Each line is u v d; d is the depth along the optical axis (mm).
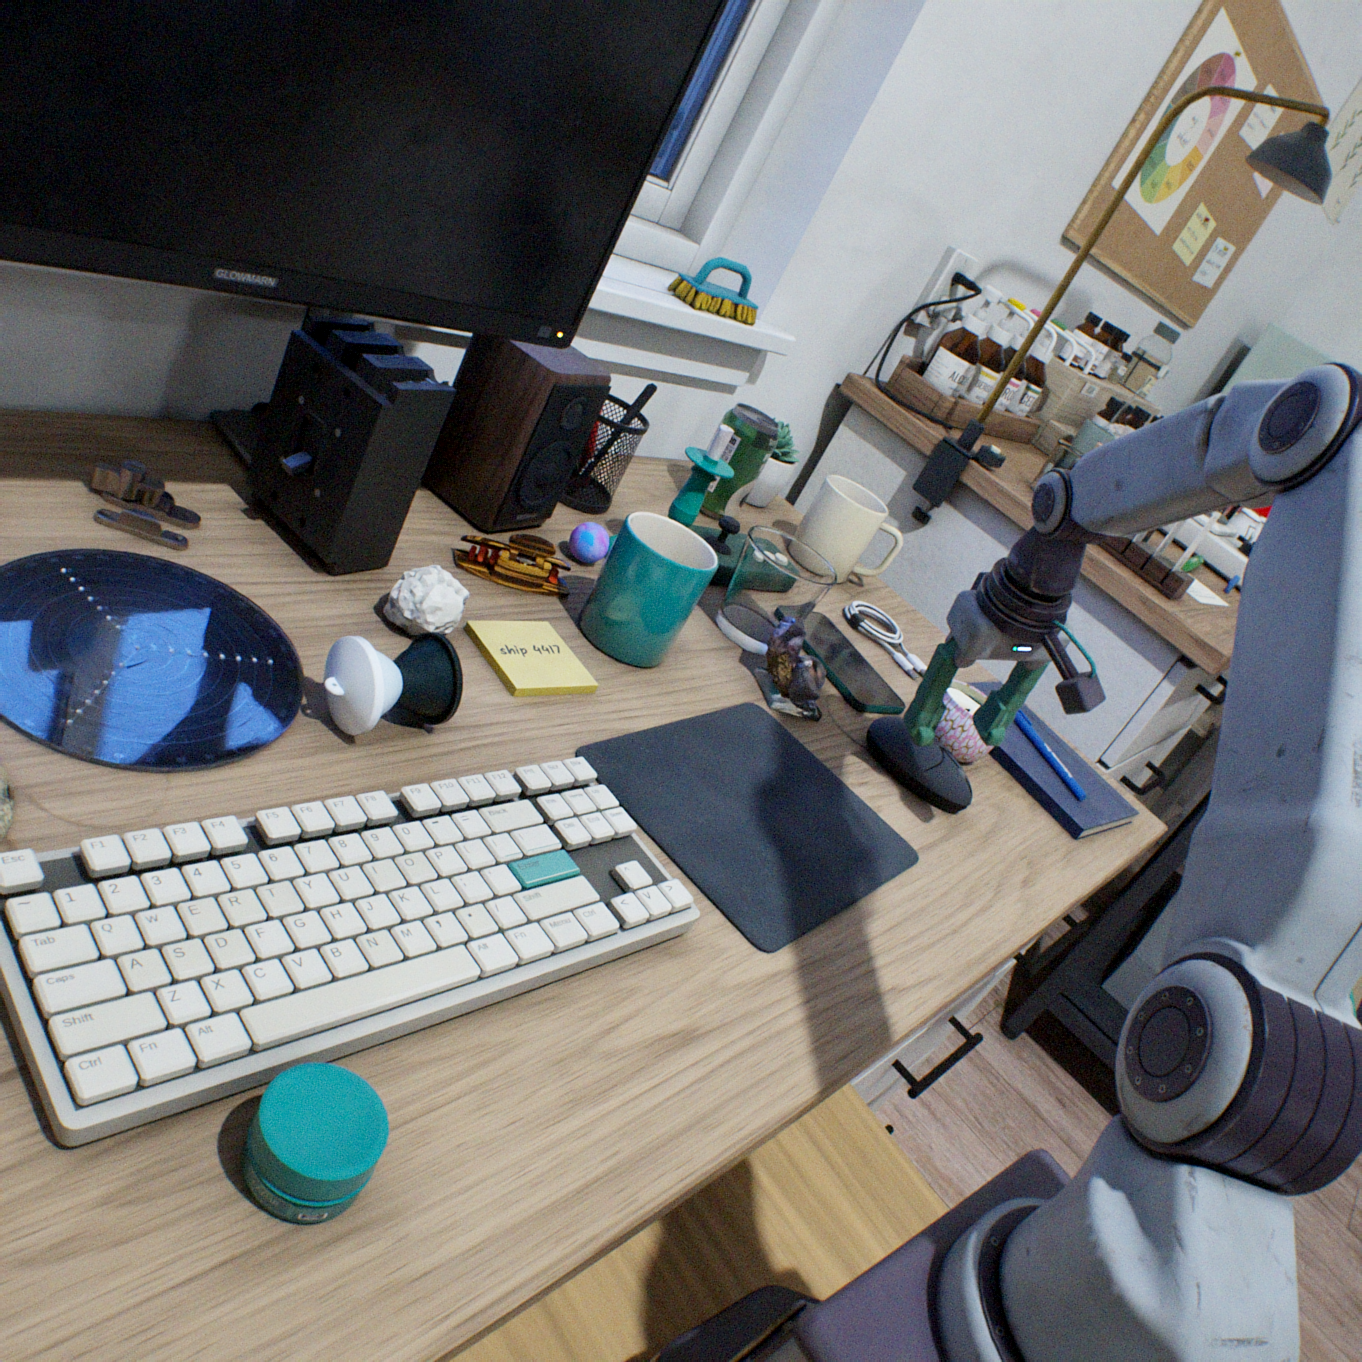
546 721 739
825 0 1132
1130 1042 403
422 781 630
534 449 885
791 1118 556
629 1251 613
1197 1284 340
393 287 653
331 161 570
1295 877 377
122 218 516
